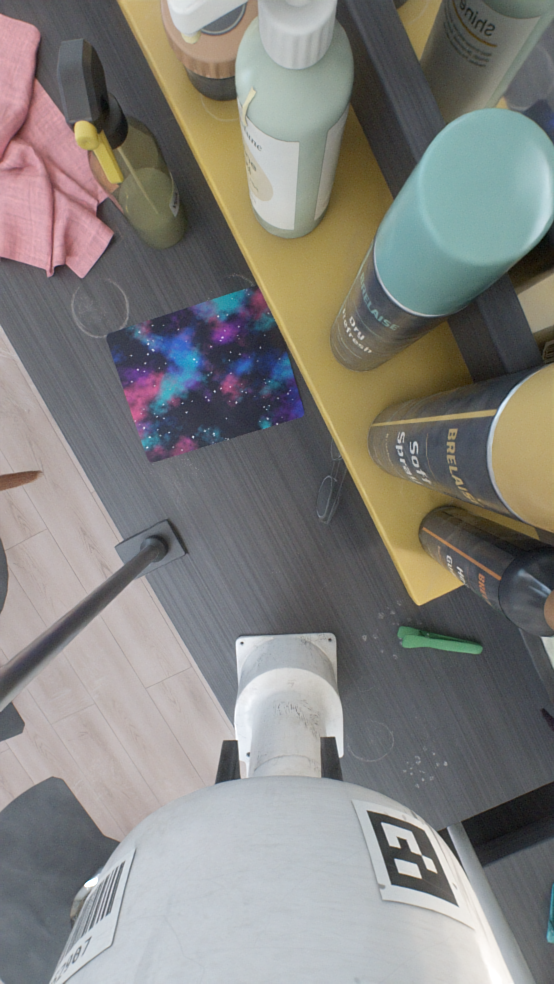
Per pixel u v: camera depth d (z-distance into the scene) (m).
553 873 0.571
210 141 0.287
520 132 0.113
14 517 1.356
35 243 0.445
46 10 0.416
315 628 0.516
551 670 0.459
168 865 0.063
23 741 1.480
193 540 0.500
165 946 0.052
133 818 1.527
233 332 0.462
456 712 0.533
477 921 0.062
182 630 0.517
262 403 0.473
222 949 0.050
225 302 0.457
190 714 1.460
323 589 0.509
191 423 0.477
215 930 0.053
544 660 0.457
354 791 0.077
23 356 0.468
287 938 0.051
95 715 1.463
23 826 1.524
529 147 0.114
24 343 0.466
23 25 0.412
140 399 0.473
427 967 0.050
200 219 0.446
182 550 0.495
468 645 0.507
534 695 0.515
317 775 0.333
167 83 0.281
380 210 0.293
